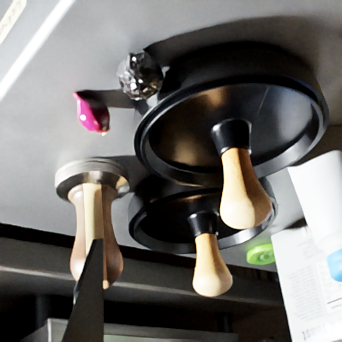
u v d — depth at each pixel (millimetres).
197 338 769
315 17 315
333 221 389
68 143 397
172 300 749
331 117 407
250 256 620
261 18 311
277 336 2307
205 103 341
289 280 558
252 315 868
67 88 345
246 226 338
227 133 356
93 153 412
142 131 352
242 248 613
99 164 415
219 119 357
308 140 382
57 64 325
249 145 359
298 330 534
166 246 519
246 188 333
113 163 422
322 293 524
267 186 455
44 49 313
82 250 392
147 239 501
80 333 136
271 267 680
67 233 527
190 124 359
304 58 346
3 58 346
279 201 521
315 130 370
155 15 300
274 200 458
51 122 373
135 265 700
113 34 309
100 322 141
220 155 360
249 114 356
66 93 349
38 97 349
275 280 943
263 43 330
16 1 396
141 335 714
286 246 572
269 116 361
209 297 759
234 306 811
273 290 842
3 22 410
